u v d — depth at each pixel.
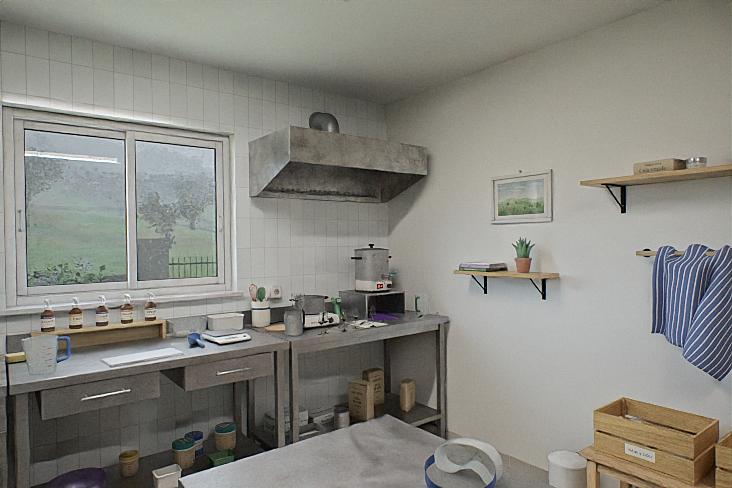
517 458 2.940
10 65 2.366
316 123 3.389
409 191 3.671
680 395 2.229
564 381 2.687
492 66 3.041
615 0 2.225
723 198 2.085
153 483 2.404
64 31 2.474
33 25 2.403
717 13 2.091
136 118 2.721
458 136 3.273
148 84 2.760
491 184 3.041
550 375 2.754
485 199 3.101
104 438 2.621
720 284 1.994
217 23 2.406
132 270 2.789
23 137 2.497
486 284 3.099
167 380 2.825
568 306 2.661
